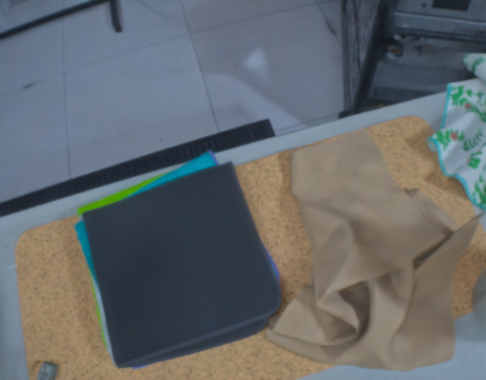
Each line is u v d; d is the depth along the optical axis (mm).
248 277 342
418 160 398
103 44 1752
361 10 1118
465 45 886
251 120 1513
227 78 1602
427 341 322
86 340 355
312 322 338
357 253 332
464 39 764
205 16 1759
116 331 326
